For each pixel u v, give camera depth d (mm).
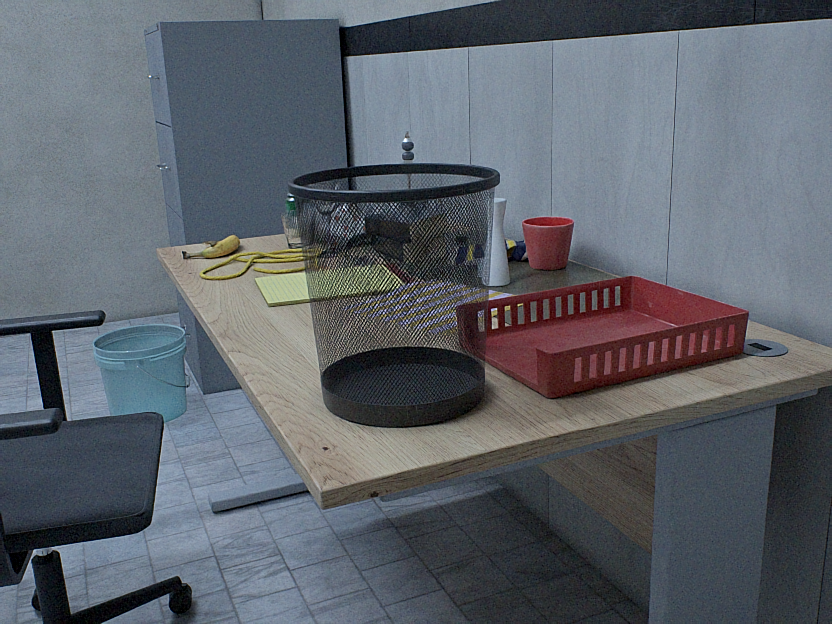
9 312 3867
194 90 2813
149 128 3913
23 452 1588
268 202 3009
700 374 1129
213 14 3902
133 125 3882
